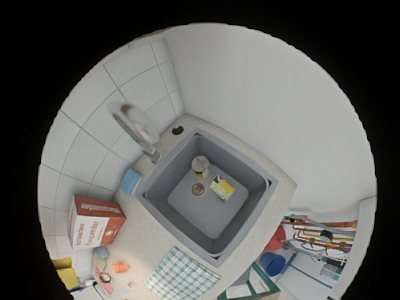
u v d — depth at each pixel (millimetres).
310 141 167
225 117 330
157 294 266
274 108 178
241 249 310
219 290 280
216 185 460
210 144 405
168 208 458
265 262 907
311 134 150
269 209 328
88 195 230
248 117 267
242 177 461
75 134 85
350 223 97
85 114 81
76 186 162
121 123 182
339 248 179
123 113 74
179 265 303
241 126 324
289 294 576
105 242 278
